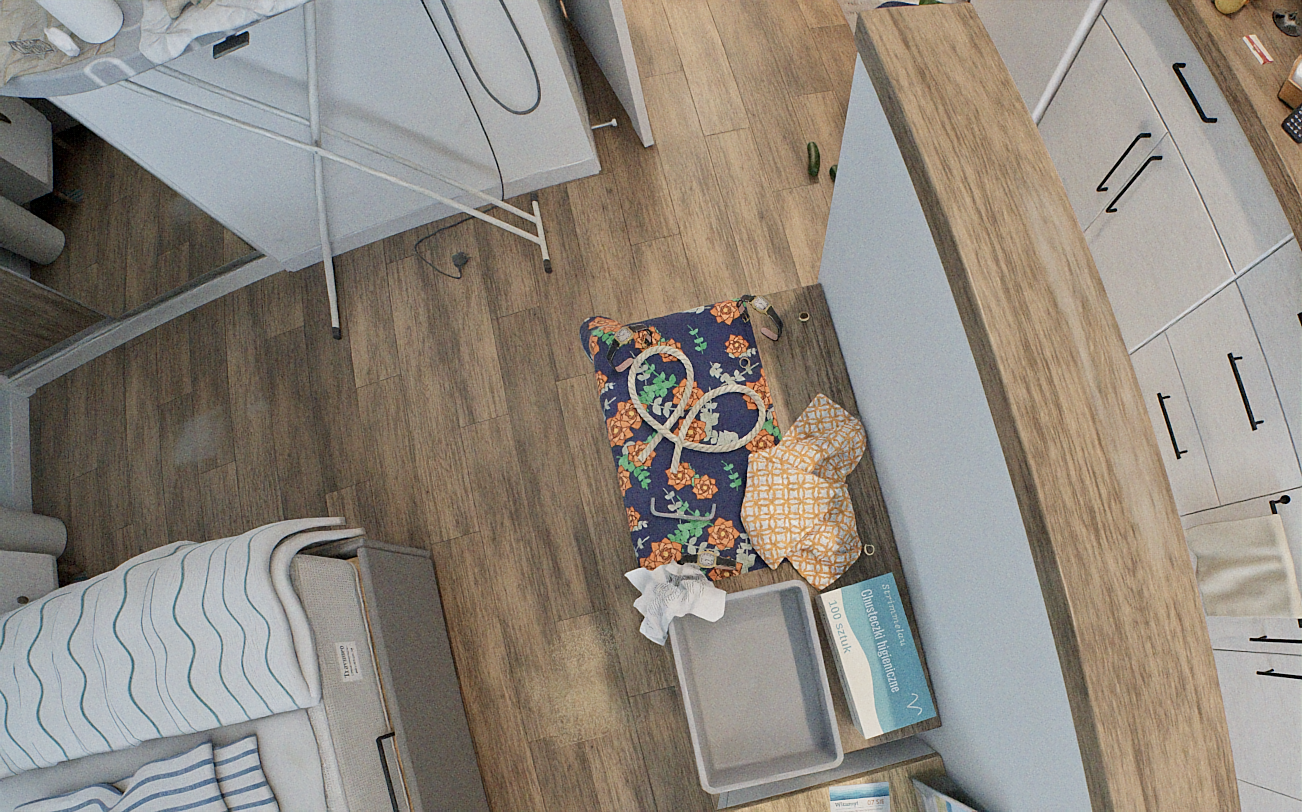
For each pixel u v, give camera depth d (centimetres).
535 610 148.6
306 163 120.3
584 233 153.8
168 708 89.6
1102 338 34.5
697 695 67.4
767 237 153.7
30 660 85.9
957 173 35.1
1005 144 35.2
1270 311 76.4
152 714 89.0
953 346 40.0
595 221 154.0
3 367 139.0
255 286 153.4
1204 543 101.3
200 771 90.1
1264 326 78.5
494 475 150.3
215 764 93.7
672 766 146.7
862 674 61.3
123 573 90.0
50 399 152.0
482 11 98.6
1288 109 62.3
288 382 151.8
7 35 63.0
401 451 150.7
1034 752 43.6
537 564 149.2
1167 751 33.2
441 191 145.0
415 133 123.8
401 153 128.2
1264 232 71.0
